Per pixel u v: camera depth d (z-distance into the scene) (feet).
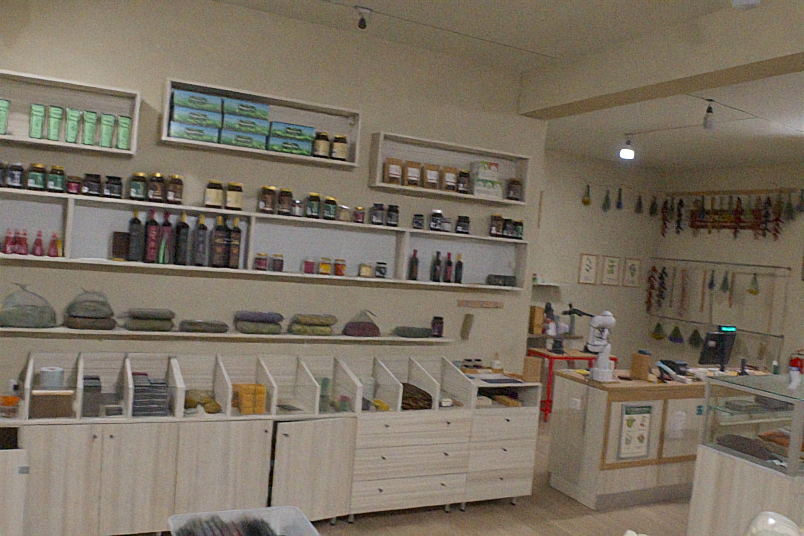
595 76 14.291
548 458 17.741
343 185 14.860
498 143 16.576
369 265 15.228
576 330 29.466
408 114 15.447
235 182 13.813
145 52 12.875
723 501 12.010
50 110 11.815
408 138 14.969
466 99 16.098
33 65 12.030
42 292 12.347
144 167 13.011
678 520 15.795
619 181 30.033
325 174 14.660
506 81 16.568
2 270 12.027
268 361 14.285
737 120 19.578
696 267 29.244
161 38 12.987
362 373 15.269
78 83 11.901
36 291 12.301
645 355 17.650
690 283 29.477
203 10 13.301
